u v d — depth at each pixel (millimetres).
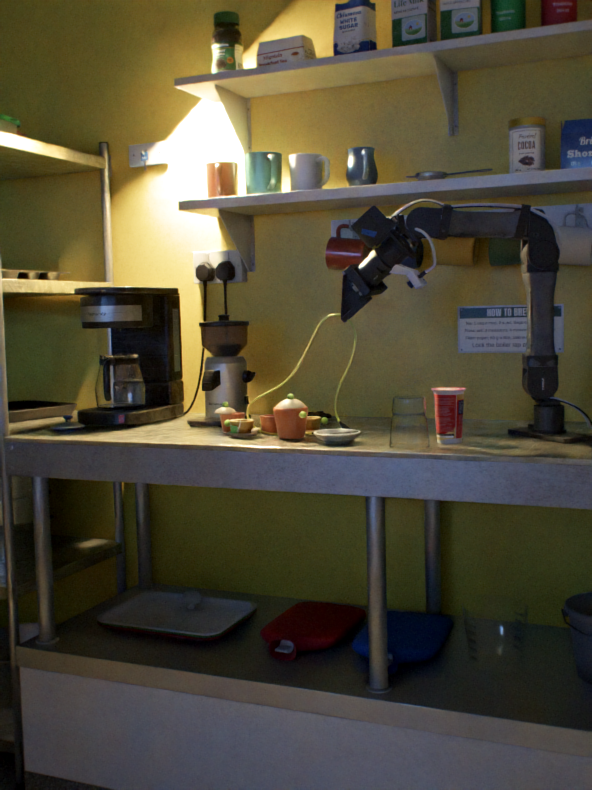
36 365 2759
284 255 2415
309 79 2241
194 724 2003
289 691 1896
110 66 2575
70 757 2144
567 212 2078
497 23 2026
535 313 1868
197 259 2479
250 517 2517
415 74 2219
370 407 2356
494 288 2208
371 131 2296
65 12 2619
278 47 2237
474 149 2200
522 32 1943
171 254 2547
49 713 2158
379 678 1857
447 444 1841
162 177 2539
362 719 1837
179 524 2608
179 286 2546
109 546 2612
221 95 2291
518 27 2017
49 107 2667
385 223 1863
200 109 2477
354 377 2366
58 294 2522
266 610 2386
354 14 2151
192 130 2491
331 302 2374
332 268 2301
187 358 2554
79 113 2628
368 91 2291
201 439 2005
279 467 1860
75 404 2570
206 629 2213
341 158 2332
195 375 2549
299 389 2429
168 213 2541
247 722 1950
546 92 2125
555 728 1687
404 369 2312
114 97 2578
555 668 1956
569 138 1984
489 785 1753
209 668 2004
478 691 1849
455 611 2311
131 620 2292
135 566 2678
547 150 2135
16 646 2171
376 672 1857
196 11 2458
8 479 2216
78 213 2657
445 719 1769
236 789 1974
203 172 2488
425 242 2265
